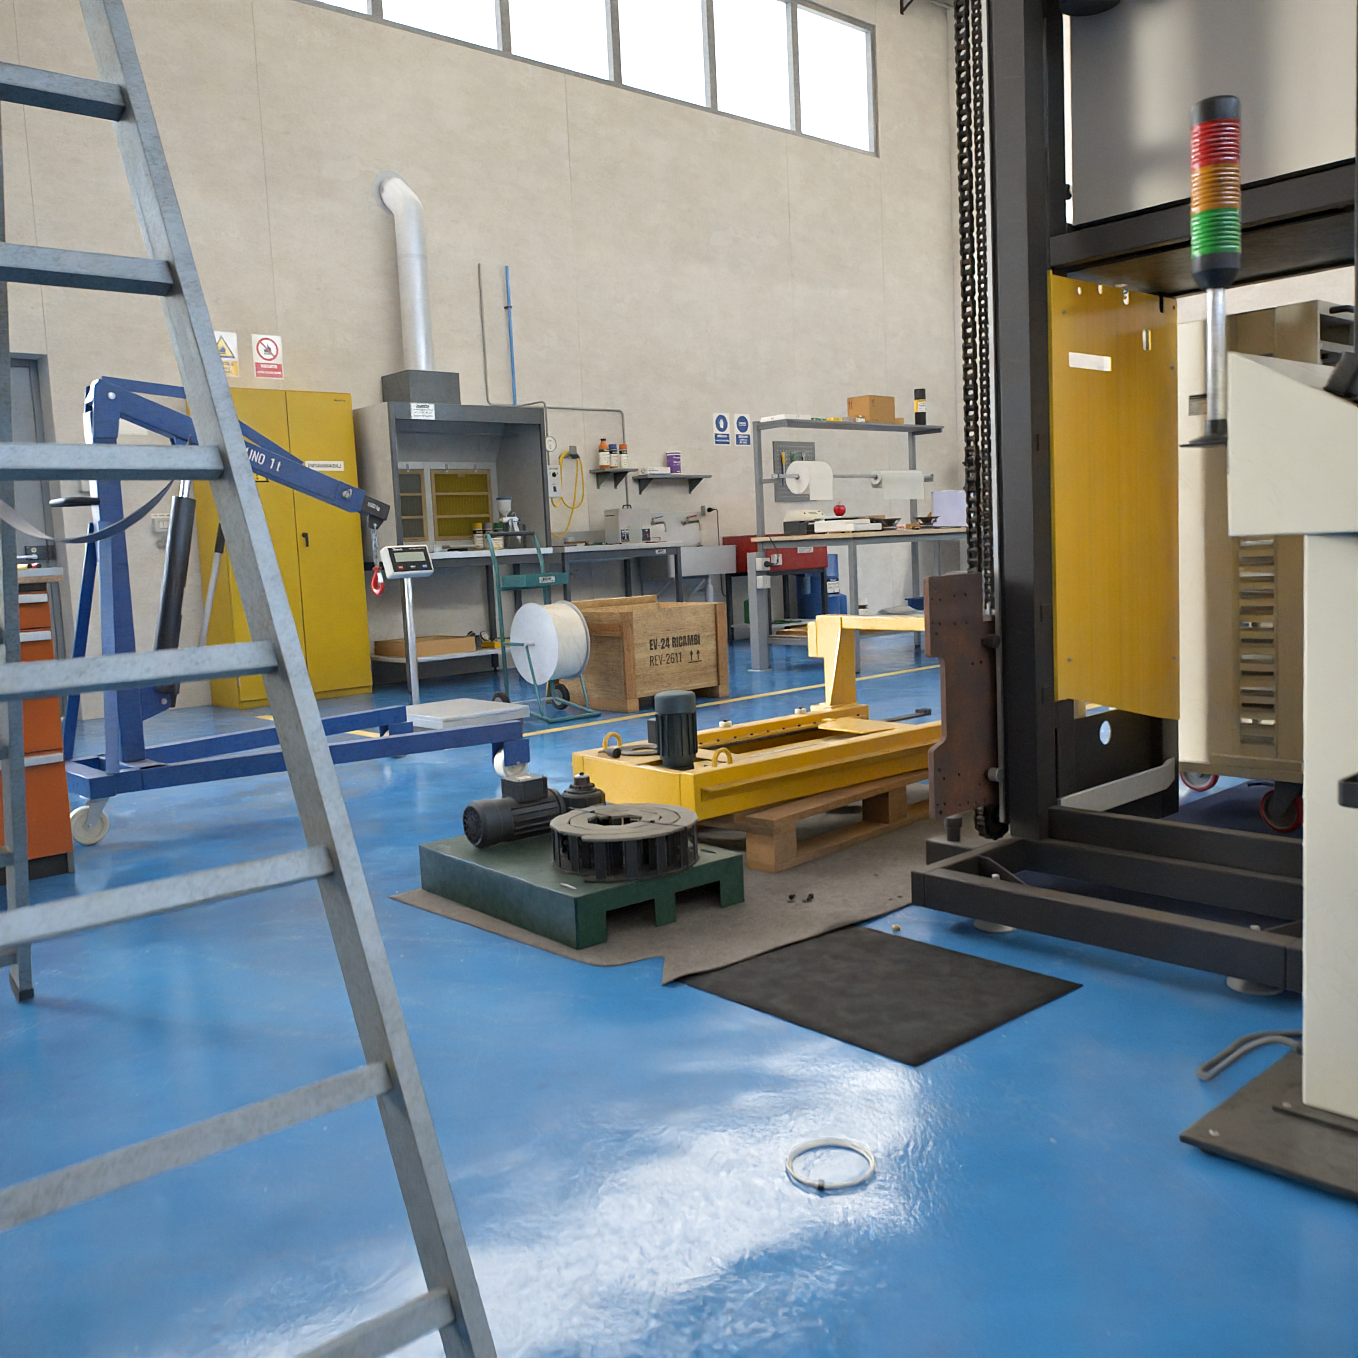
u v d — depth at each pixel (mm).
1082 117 3008
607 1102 1994
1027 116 2839
